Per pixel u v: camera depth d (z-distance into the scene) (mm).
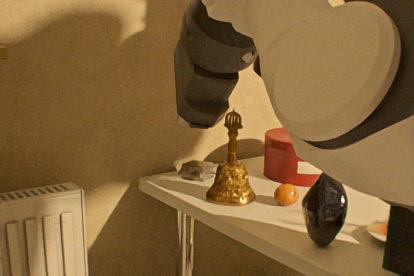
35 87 994
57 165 1050
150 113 1151
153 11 1107
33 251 939
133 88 1116
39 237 947
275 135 1162
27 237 928
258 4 413
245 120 1305
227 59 569
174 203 1044
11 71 961
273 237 859
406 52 255
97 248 1137
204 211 970
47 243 952
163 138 1181
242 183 1004
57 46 1003
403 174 293
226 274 1367
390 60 253
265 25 395
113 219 1147
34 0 958
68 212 968
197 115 620
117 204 1146
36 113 1005
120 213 1155
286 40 362
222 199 995
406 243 716
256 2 417
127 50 1091
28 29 963
